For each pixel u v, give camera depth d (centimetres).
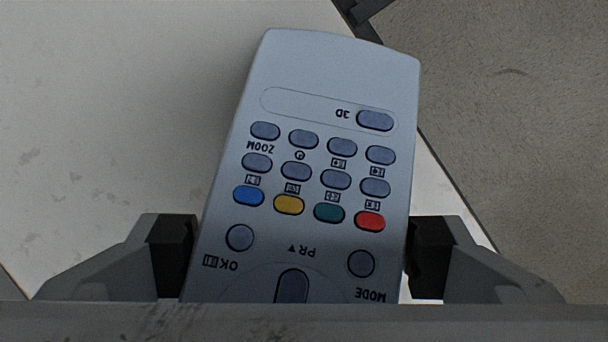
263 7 30.4
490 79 118.9
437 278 12.1
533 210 121.0
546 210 120.9
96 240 31.7
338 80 13.5
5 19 30.7
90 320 7.8
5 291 31.8
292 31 13.9
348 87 13.4
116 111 31.1
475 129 119.8
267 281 11.7
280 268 11.8
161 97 30.9
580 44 117.8
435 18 118.0
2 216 31.7
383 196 12.5
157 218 12.5
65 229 31.7
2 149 31.4
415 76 13.6
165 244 11.6
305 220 12.2
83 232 31.7
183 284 12.0
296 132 12.8
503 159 120.2
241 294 11.5
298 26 30.5
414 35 118.4
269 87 13.3
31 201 31.6
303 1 30.4
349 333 7.7
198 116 31.0
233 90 30.8
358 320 7.9
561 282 122.2
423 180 31.0
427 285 12.2
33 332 7.5
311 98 13.2
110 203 31.5
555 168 120.1
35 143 31.3
